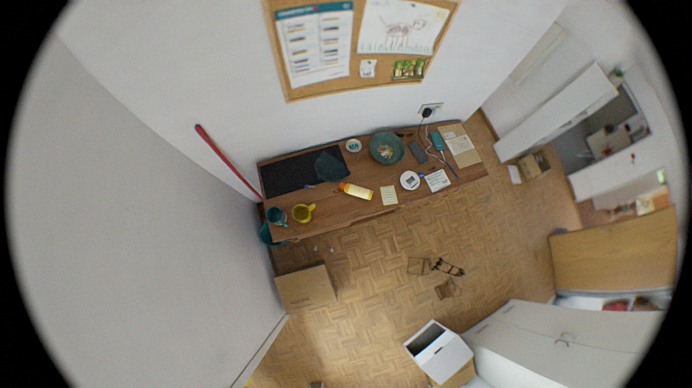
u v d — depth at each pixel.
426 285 1.726
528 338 0.912
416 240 1.845
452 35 0.537
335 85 0.696
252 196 1.570
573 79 0.903
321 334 1.535
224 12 0.291
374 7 0.395
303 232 0.981
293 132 0.933
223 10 0.285
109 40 0.149
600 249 1.058
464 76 0.804
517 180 2.150
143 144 0.461
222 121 0.673
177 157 0.682
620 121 1.850
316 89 0.687
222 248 0.901
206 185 0.914
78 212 0.177
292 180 1.047
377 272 1.739
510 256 1.852
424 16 0.439
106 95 0.260
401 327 1.594
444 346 1.153
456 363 1.093
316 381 1.367
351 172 1.088
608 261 0.911
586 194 1.905
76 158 0.177
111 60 0.199
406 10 0.415
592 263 1.156
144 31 0.207
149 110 0.436
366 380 1.400
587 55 0.614
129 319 0.230
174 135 0.608
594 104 0.983
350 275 1.716
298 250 1.746
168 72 0.364
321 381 1.365
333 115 0.901
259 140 0.895
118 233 0.301
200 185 0.850
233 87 0.545
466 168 1.157
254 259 1.285
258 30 0.386
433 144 1.184
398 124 1.161
